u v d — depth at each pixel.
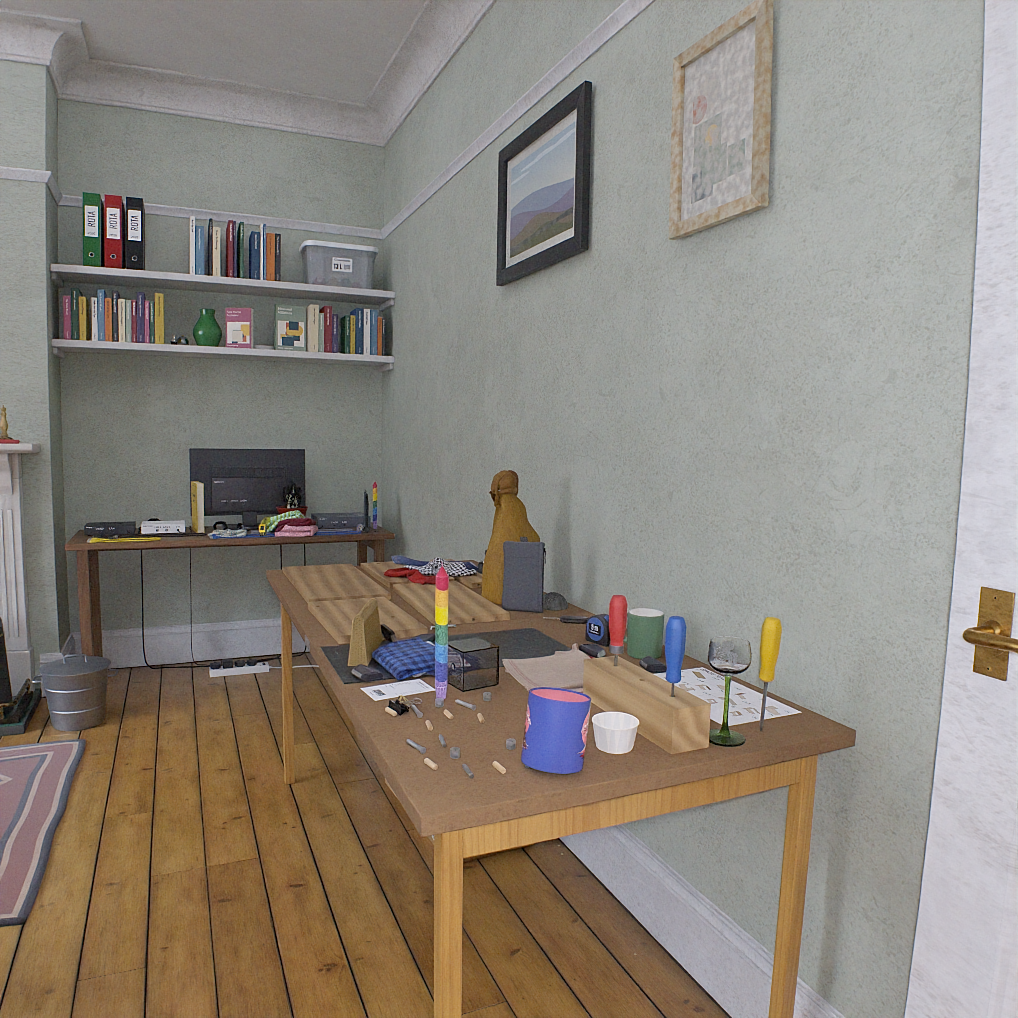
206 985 1.607
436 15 2.940
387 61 3.375
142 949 1.712
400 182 3.771
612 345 1.973
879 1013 1.227
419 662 1.485
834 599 1.316
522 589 2.030
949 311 1.099
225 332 3.817
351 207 4.004
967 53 1.050
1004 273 0.842
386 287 4.053
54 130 3.332
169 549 3.815
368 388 4.144
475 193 2.836
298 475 3.845
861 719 1.265
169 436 3.761
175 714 3.178
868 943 1.250
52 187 3.235
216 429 3.848
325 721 3.158
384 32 3.117
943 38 1.083
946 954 0.921
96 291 3.559
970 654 0.894
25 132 3.072
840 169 1.274
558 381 2.256
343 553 4.182
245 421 3.902
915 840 1.167
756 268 1.474
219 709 3.254
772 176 1.424
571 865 2.129
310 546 4.104
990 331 0.861
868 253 1.229
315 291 3.727
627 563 1.932
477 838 1.021
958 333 1.087
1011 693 0.847
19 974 1.601
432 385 3.358
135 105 3.523
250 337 3.655
